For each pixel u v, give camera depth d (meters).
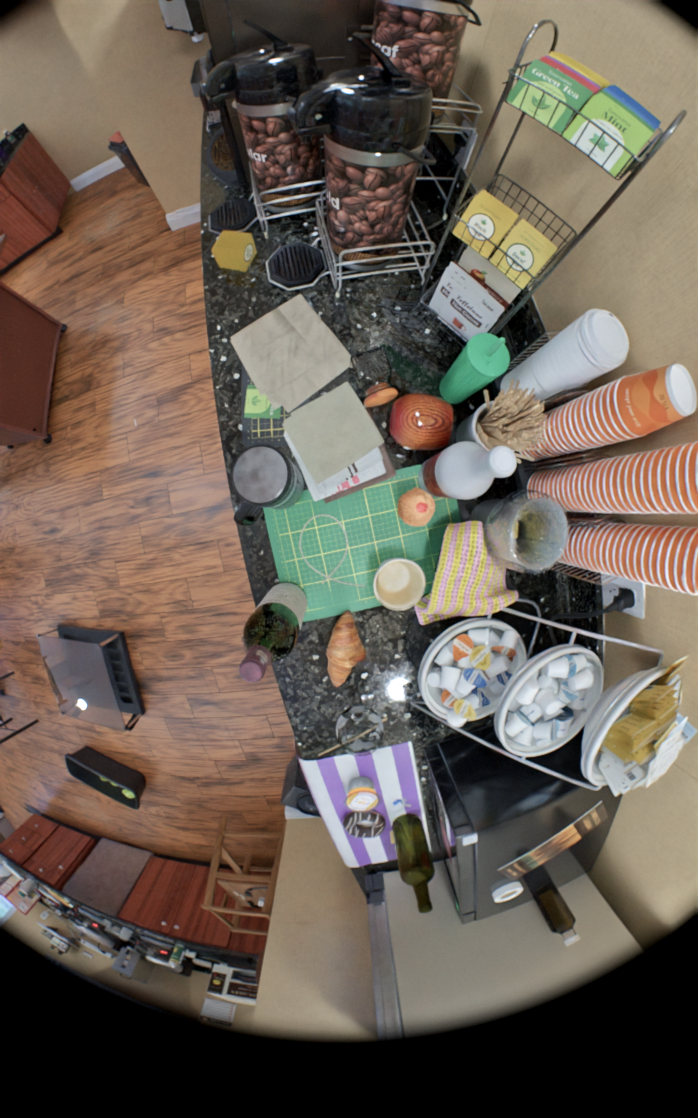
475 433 0.542
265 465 0.473
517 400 0.480
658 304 0.289
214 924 0.655
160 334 1.590
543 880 0.277
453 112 0.506
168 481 1.526
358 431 0.625
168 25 0.291
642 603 0.404
